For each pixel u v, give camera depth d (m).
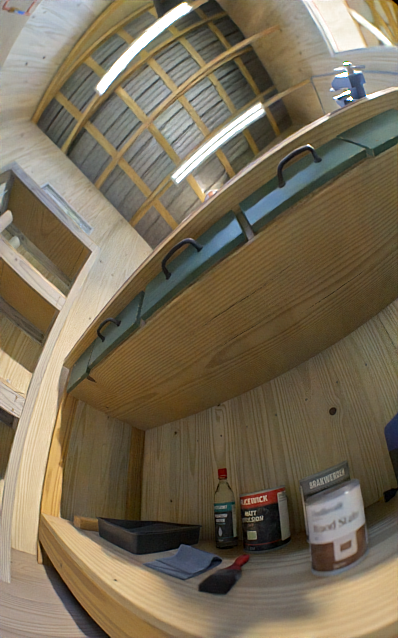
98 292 1.383
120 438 1.080
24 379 0.714
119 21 0.768
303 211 0.320
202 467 0.788
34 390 0.504
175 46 1.223
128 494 0.858
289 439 0.610
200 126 1.857
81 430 0.891
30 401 0.477
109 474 0.908
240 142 2.077
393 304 0.495
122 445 1.069
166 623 0.101
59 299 0.718
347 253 0.371
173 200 2.283
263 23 0.764
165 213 2.310
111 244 1.715
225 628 0.088
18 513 0.412
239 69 1.512
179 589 0.191
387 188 0.244
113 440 1.034
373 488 0.322
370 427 0.421
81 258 1.078
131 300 0.640
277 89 1.644
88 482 0.786
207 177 2.234
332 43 0.442
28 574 0.214
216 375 0.684
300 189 0.306
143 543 0.385
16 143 0.895
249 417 0.765
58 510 0.525
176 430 0.994
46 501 0.503
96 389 0.749
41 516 0.440
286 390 0.710
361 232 0.330
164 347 0.573
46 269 1.023
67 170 1.453
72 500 0.666
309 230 0.345
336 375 0.588
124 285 0.614
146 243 2.302
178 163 2.039
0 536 0.187
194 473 0.797
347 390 0.535
